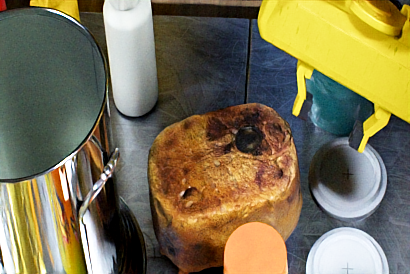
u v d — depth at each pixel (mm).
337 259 1274
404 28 1057
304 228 1309
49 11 1165
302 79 1093
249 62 1445
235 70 1438
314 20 1064
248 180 1221
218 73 1436
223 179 1224
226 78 1431
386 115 1096
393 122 1384
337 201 1312
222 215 1206
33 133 1278
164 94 1422
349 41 1067
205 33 1473
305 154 1364
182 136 1261
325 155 1348
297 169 1230
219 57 1450
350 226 1308
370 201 1313
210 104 1410
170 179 1234
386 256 1285
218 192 1217
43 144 1291
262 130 1257
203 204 1210
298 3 1061
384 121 1099
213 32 1473
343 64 1075
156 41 1469
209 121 1269
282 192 1214
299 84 1096
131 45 1326
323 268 1269
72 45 1181
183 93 1421
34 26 1181
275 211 1220
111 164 1100
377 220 1311
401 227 1304
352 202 1311
